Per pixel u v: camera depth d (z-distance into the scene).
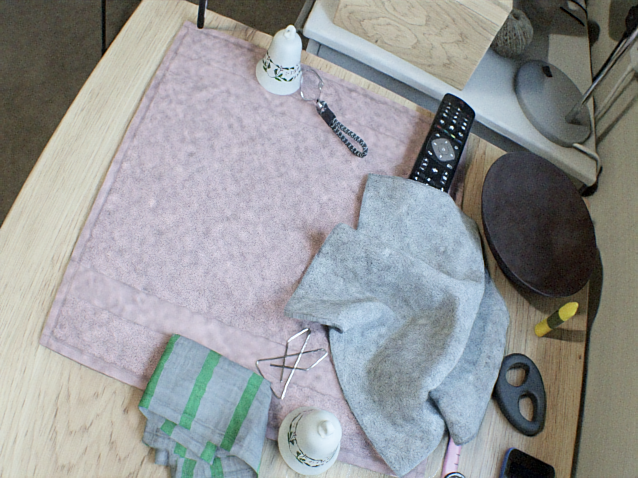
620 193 0.735
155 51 0.651
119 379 0.482
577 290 0.604
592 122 0.837
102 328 0.497
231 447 0.462
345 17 0.743
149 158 0.584
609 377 0.619
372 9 0.717
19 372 0.458
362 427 0.516
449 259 0.602
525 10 0.882
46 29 1.522
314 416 0.458
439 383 0.510
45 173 0.548
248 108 0.644
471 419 0.525
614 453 0.549
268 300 0.554
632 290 0.633
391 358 0.538
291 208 0.604
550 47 0.890
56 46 1.506
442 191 0.633
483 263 0.609
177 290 0.533
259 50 0.686
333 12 0.772
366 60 0.762
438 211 0.619
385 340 0.562
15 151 1.334
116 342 0.495
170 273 0.538
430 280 0.540
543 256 0.673
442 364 0.512
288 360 0.534
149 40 0.656
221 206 0.583
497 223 0.674
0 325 0.470
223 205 0.584
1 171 1.300
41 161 0.552
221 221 0.576
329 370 0.540
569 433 0.581
